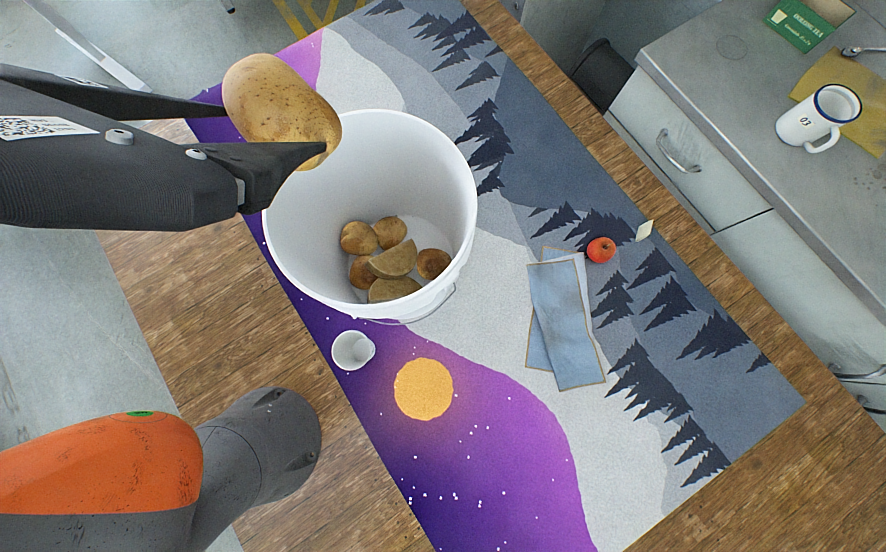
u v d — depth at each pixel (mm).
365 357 748
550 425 718
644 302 771
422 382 741
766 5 789
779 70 751
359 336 724
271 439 594
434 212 737
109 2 1898
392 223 743
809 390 729
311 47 927
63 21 1567
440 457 708
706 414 718
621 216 817
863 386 773
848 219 674
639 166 848
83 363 1472
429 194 672
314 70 917
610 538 672
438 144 493
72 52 1828
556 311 762
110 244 823
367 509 692
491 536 675
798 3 716
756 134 718
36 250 1587
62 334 1500
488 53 923
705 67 755
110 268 1563
